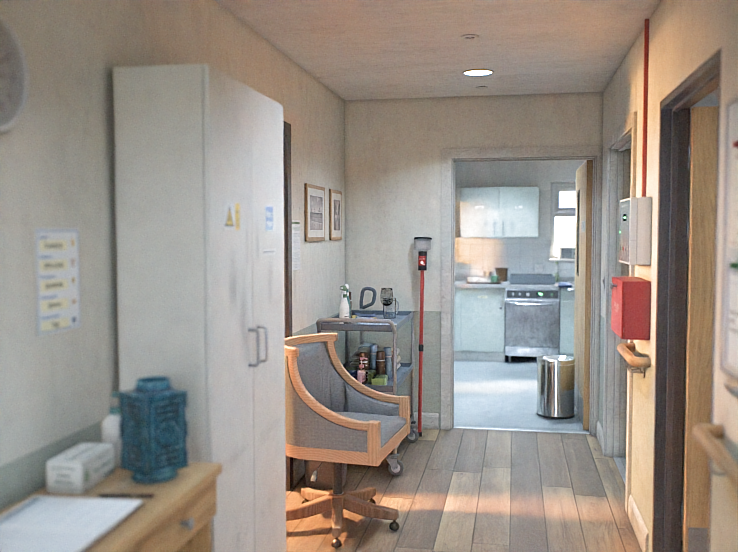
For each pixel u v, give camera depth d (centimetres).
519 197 890.5
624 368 506.7
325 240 529.6
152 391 212.1
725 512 224.8
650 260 351.0
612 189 502.2
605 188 531.5
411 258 581.9
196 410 244.8
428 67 468.0
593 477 468.0
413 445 538.8
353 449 356.0
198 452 245.5
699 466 330.4
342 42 406.1
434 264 578.9
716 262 237.2
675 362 334.9
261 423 291.9
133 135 243.9
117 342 253.1
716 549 234.4
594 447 533.2
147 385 212.5
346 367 513.1
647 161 363.0
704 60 254.6
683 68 286.5
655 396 337.4
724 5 230.6
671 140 330.0
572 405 618.3
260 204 288.6
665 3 322.3
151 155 243.1
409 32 386.0
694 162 324.4
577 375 634.4
